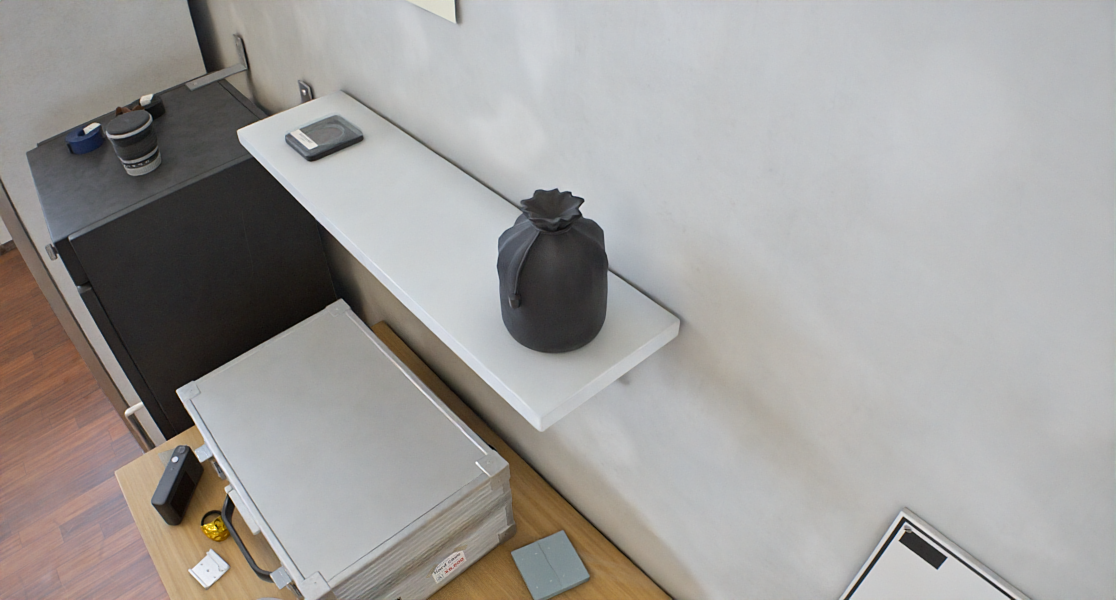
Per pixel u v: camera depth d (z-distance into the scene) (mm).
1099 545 374
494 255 668
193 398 909
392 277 645
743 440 624
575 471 940
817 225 453
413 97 801
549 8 552
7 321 2406
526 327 551
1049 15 280
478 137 731
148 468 1022
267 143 836
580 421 857
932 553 489
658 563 880
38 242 1278
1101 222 304
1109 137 283
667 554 848
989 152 337
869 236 424
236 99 1162
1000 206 346
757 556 693
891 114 373
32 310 2454
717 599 804
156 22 1238
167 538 932
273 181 1054
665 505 793
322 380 939
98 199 934
